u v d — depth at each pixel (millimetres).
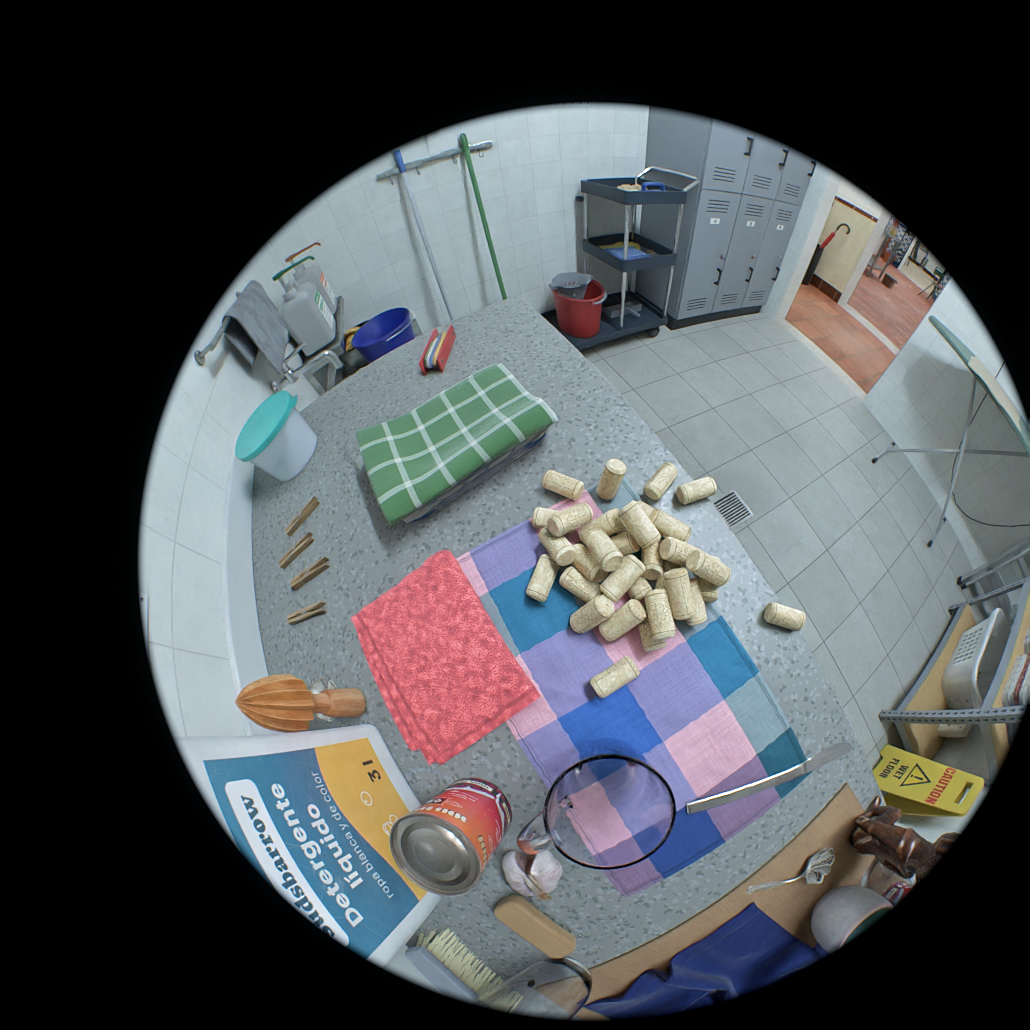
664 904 233
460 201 856
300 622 329
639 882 243
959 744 770
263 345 422
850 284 1934
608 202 1142
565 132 682
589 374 445
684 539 322
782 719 297
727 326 1836
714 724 299
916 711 865
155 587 158
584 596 322
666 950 205
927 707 934
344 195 539
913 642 1166
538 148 733
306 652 317
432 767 284
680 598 292
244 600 310
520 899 219
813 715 297
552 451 399
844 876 219
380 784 230
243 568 328
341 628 328
